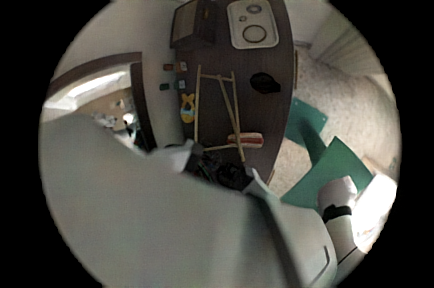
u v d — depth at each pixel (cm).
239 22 15.1
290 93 21.4
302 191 29.8
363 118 32.7
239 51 21.7
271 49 17.4
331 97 54.5
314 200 27.8
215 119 38.1
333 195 17.6
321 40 18.3
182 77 35.8
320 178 23.8
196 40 19.6
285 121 25.8
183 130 50.9
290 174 118.7
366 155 37.8
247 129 33.5
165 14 14.8
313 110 72.2
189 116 40.8
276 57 18.1
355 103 35.7
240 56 22.5
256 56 20.6
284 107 24.1
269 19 10.9
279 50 16.5
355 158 13.3
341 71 32.6
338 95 48.0
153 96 33.3
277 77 21.1
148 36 17.9
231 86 29.0
